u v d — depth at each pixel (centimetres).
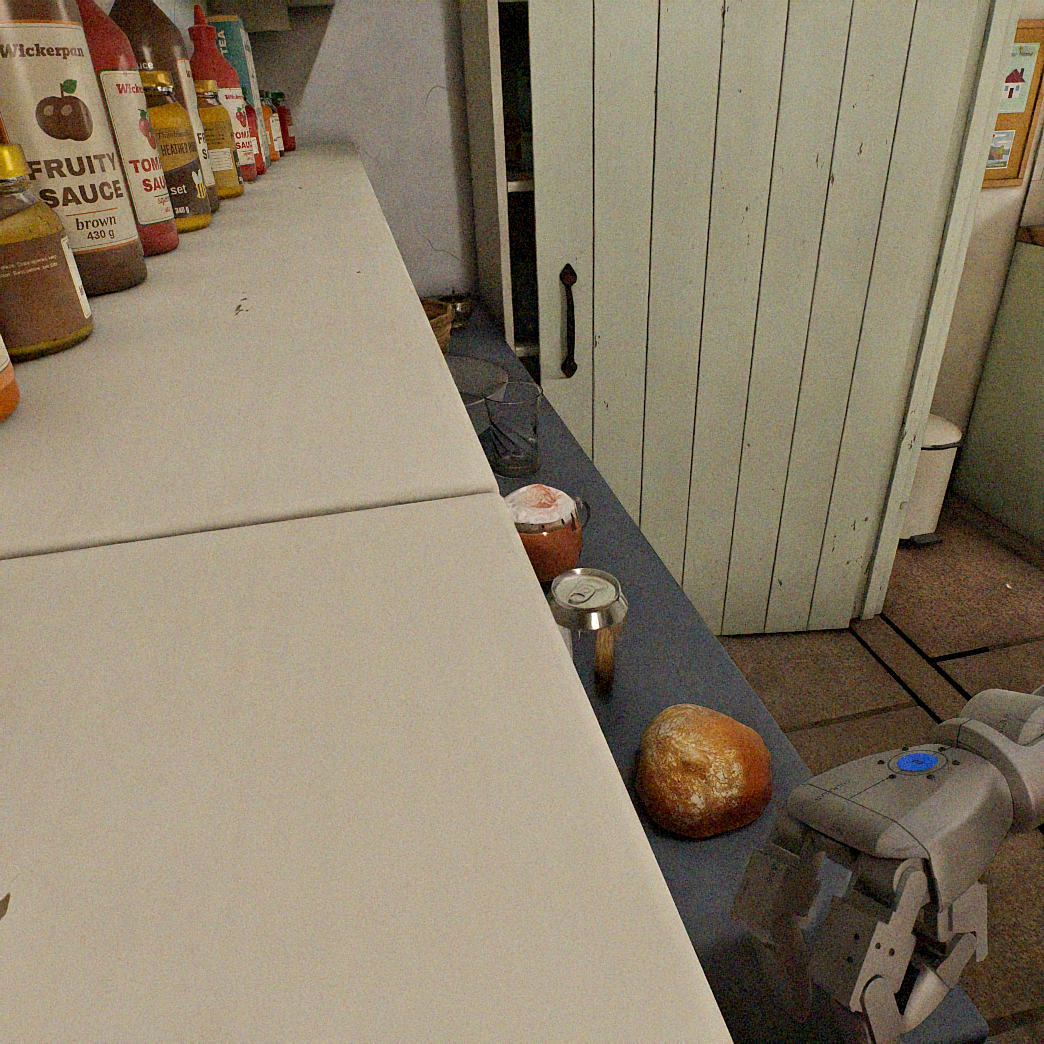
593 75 138.1
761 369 166.8
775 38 135.3
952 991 42.8
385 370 25.6
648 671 68.1
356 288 37.1
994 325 242.0
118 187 38.2
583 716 11.1
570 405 169.8
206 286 39.4
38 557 15.8
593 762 10.3
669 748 52.9
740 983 43.9
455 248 196.5
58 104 34.5
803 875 35.1
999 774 34.0
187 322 32.9
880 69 138.2
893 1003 29.5
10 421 23.1
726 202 149.2
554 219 149.9
